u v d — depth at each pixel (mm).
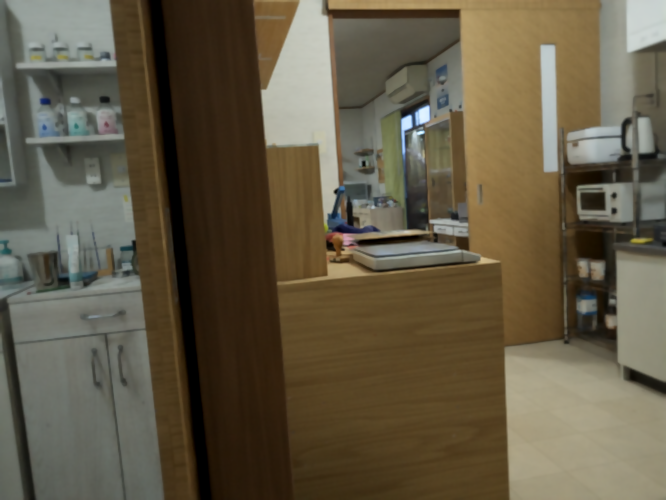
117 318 1554
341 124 8615
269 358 738
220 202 705
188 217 699
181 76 681
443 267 1230
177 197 835
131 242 1941
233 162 704
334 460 1220
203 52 683
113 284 1602
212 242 708
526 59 3088
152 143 587
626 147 2633
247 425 741
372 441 1234
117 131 1832
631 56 3007
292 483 762
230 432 737
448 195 5297
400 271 1212
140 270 597
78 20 1838
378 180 8018
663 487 1687
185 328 768
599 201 3059
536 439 2057
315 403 1198
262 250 722
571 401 2382
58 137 1742
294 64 2879
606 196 2804
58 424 1549
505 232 3164
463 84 3037
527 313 3244
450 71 5306
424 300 1227
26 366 1517
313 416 1200
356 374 1211
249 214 714
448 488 1285
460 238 4740
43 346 1521
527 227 3189
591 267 2989
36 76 1814
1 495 1526
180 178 692
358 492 1239
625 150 2642
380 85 7016
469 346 1261
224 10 684
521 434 2106
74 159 1877
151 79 628
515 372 2793
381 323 1212
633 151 2548
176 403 619
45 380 1530
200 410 902
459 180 4687
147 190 591
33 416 1533
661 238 2283
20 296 1503
